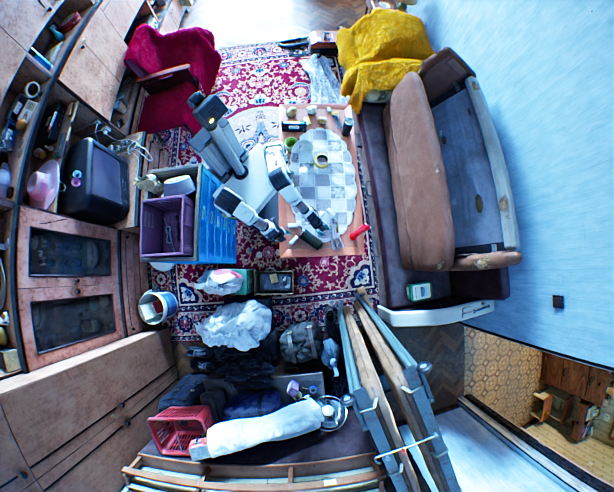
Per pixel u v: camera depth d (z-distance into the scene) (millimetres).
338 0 2465
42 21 455
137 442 1038
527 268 1195
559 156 859
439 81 1307
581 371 1419
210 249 1417
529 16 685
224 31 2292
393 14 1514
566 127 766
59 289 913
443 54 1075
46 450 412
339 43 1959
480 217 1278
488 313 1588
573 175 795
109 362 1056
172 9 1932
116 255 1478
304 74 2240
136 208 1543
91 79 1067
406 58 1598
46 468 352
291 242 1455
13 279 604
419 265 1390
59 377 672
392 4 1794
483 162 1231
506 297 1256
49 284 845
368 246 2062
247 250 2001
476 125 1244
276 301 1967
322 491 886
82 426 691
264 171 1215
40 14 408
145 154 1656
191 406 1255
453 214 1455
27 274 702
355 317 1987
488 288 1372
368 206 2029
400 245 1612
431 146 1188
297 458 1074
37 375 583
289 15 2371
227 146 897
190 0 2173
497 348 2025
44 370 653
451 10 1272
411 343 1991
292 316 1960
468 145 1318
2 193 600
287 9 2388
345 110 1659
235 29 2302
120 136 1559
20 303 632
